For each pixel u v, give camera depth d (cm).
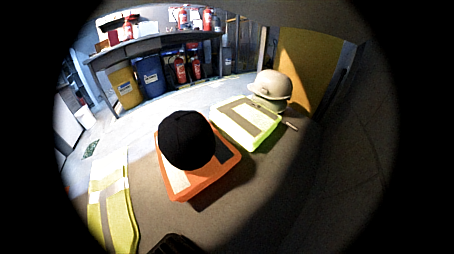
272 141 38.6
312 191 24.9
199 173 22.5
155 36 65.2
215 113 44.9
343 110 32.5
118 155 26.7
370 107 11.0
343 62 47.8
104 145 48.0
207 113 53.1
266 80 44.6
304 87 56.5
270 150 35.2
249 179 27.1
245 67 229.4
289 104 73.1
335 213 8.6
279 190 23.5
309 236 9.4
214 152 27.2
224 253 10.9
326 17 10.9
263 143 37.9
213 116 45.7
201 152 21.0
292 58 52.9
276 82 41.9
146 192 20.5
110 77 57.5
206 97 110.1
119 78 66.0
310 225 12.4
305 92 57.5
